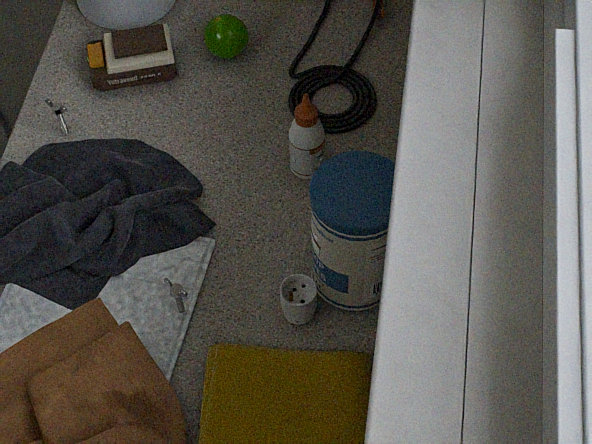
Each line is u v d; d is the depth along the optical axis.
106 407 1.046
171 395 1.060
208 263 1.184
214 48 1.342
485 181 0.804
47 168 1.269
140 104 1.336
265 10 1.432
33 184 1.218
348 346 1.117
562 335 0.622
